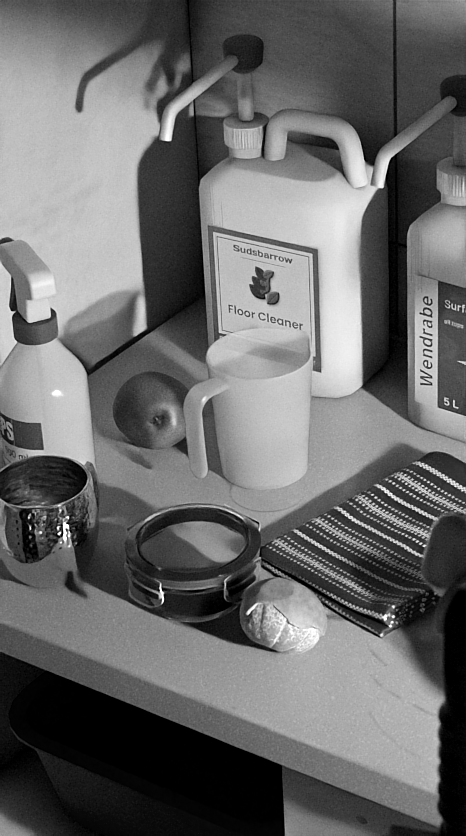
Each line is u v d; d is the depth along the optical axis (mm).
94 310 2160
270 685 1696
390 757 1612
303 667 1715
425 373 1990
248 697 1684
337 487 1949
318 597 1788
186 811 1921
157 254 2231
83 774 2019
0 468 2007
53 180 2044
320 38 2076
